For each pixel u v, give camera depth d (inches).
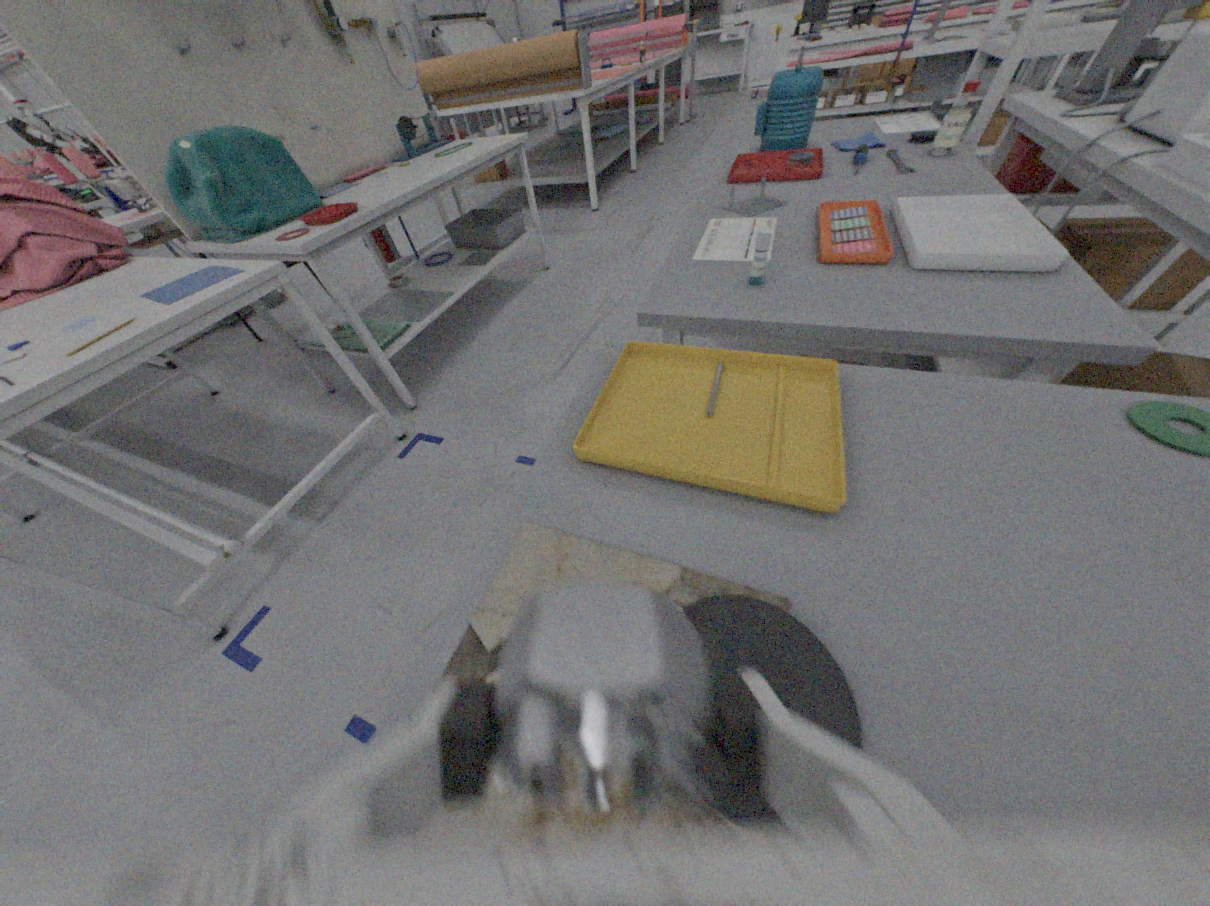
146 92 51.07
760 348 54.88
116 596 37.82
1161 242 51.89
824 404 18.77
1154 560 12.34
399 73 83.00
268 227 56.54
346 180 74.35
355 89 75.30
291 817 2.30
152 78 51.32
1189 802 8.88
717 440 18.13
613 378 21.83
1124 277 55.03
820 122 59.31
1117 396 16.89
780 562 13.93
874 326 22.64
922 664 11.32
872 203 33.75
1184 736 9.60
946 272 25.56
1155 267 49.18
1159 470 14.35
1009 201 29.73
